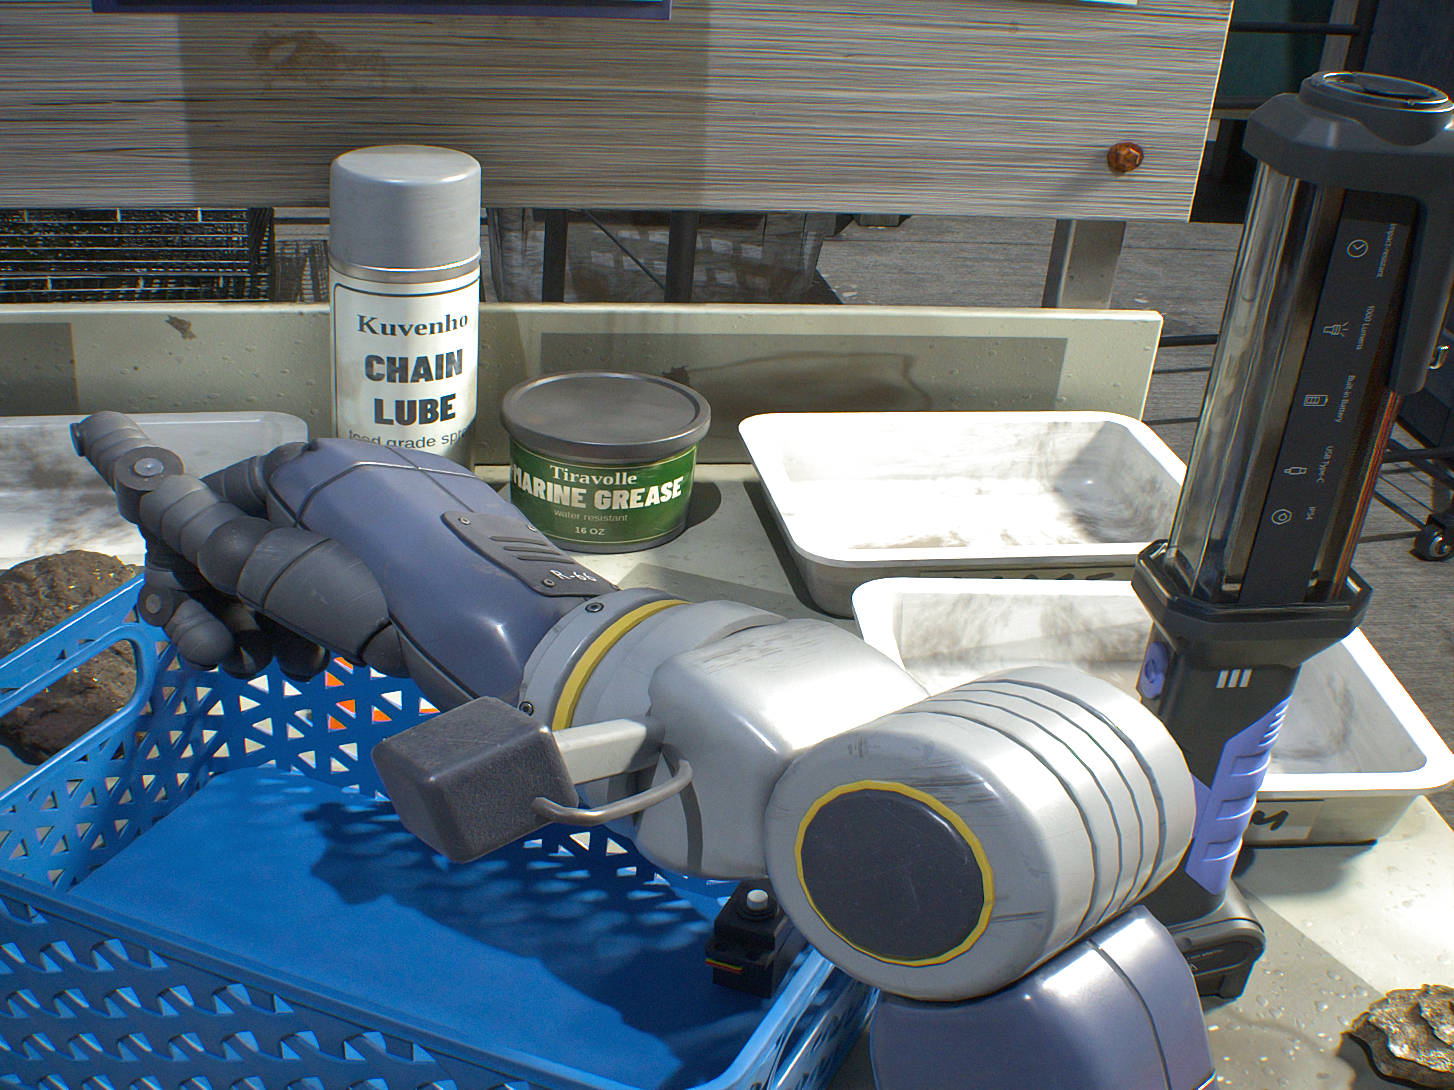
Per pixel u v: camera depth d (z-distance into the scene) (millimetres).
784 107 874
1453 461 3084
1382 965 639
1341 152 445
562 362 938
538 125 862
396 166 808
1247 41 3888
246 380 918
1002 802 345
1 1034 520
